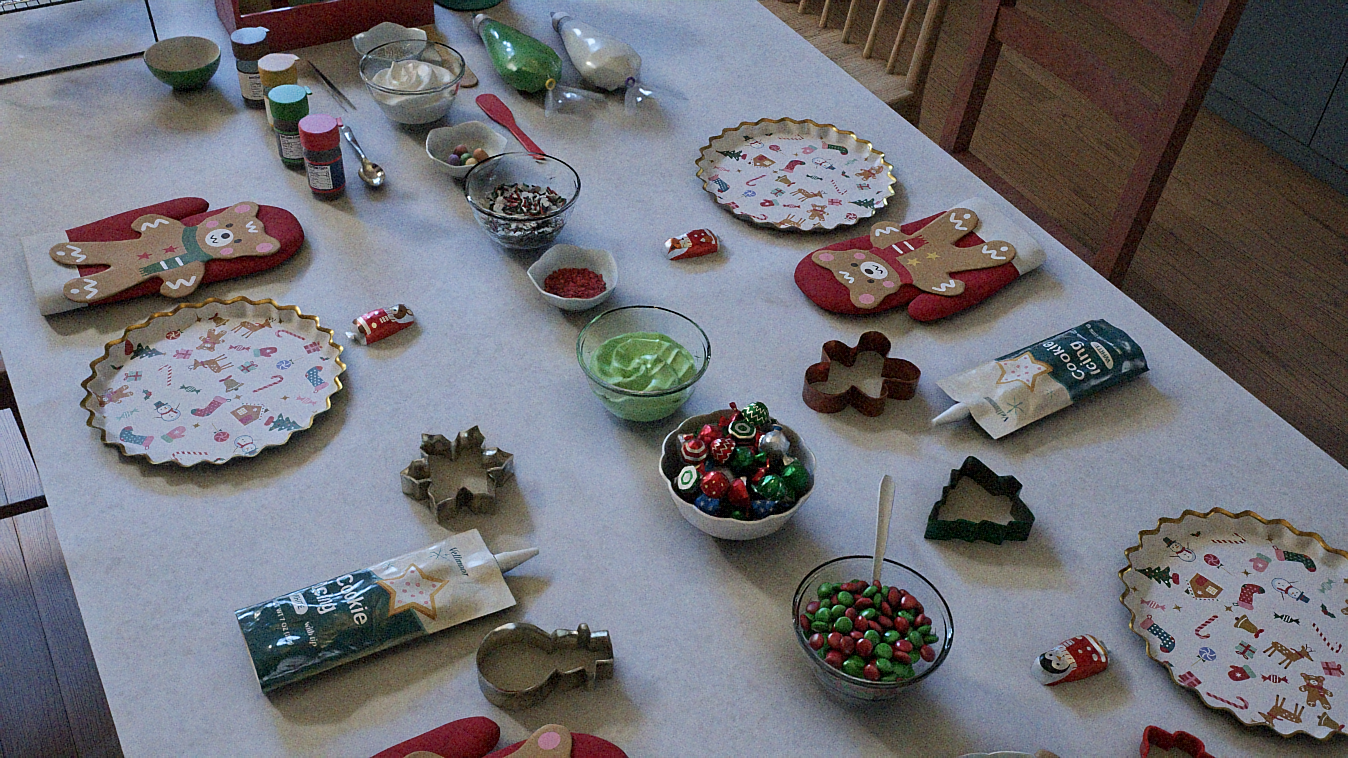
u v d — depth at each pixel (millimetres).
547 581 1067
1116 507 1159
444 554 1062
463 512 1116
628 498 1137
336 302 1310
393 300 1317
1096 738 985
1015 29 1971
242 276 1333
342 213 1420
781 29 1776
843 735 975
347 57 1662
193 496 1114
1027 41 1959
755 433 1104
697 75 1675
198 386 1212
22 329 1257
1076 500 1163
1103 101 1862
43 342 1245
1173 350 1322
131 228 1354
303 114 1435
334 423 1186
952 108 2114
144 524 1089
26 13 1699
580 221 1432
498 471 1126
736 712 985
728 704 990
